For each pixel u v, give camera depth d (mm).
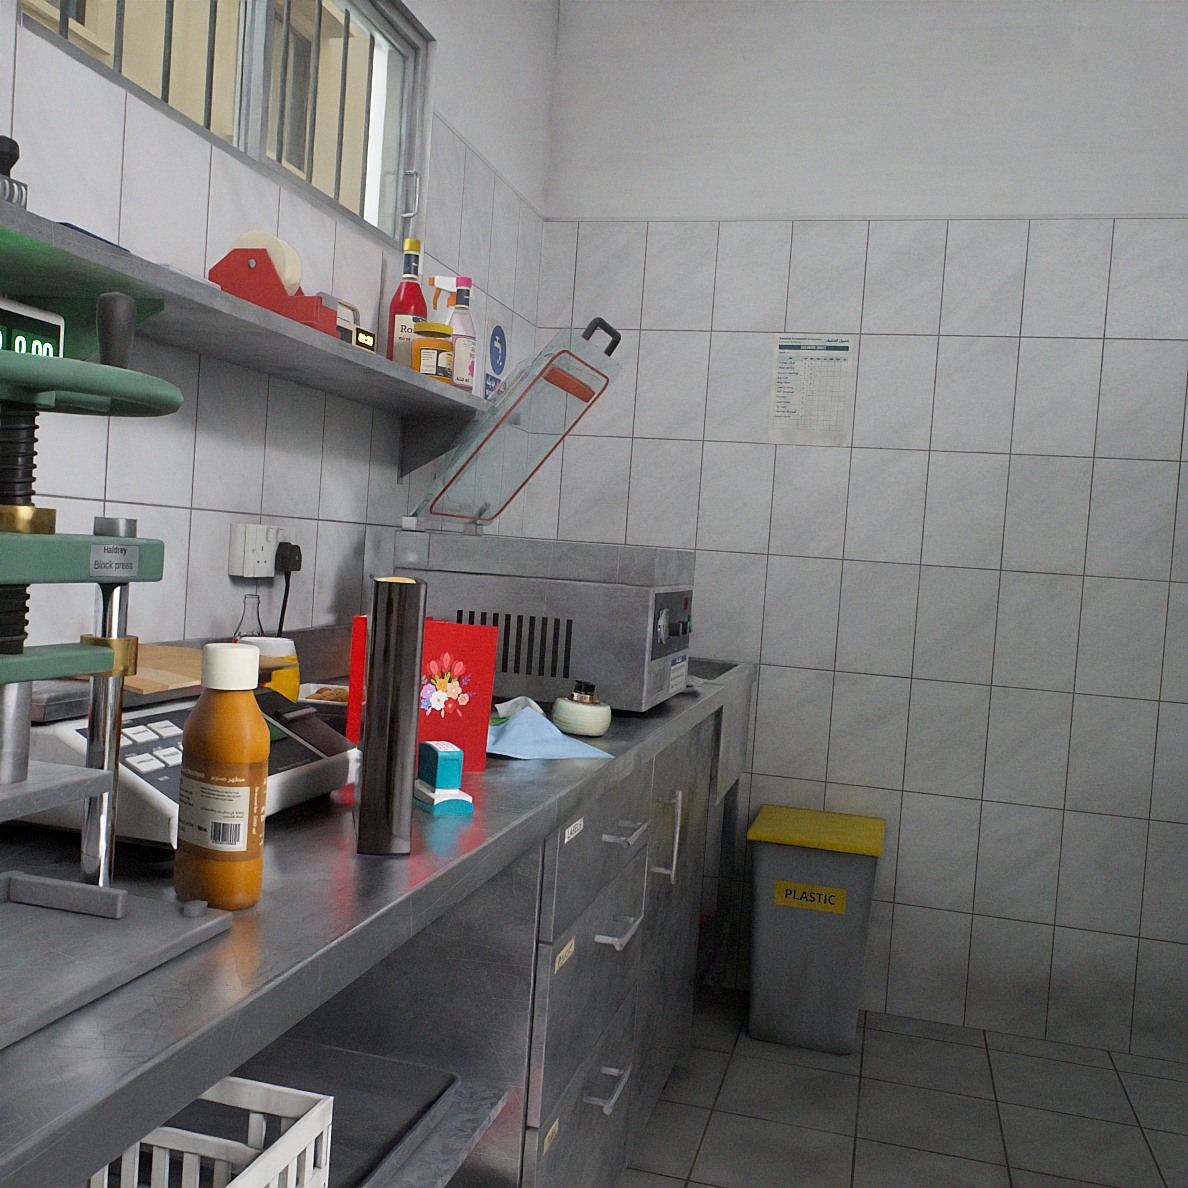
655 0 3224
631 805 1803
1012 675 3013
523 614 1990
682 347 3220
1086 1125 2554
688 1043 2629
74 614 1548
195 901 805
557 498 3320
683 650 2249
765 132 3153
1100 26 2935
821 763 3142
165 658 1200
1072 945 2987
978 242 3018
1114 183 2933
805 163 3127
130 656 801
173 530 1743
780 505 3159
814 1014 2834
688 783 2309
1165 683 2921
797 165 3133
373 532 2399
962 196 3026
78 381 643
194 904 798
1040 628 2994
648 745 1789
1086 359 2956
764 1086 2632
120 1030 638
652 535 3251
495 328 2990
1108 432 2945
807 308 3132
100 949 723
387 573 2479
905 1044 2920
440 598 2029
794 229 3137
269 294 1667
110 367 661
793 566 3152
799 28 3126
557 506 3320
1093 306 2950
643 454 3254
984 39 3006
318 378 1963
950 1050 2903
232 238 1834
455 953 1438
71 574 727
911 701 3079
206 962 745
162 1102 616
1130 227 2925
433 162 2547
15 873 839
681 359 3222
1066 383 2969
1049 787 2995
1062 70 2960
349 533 2295
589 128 3278
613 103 3259
